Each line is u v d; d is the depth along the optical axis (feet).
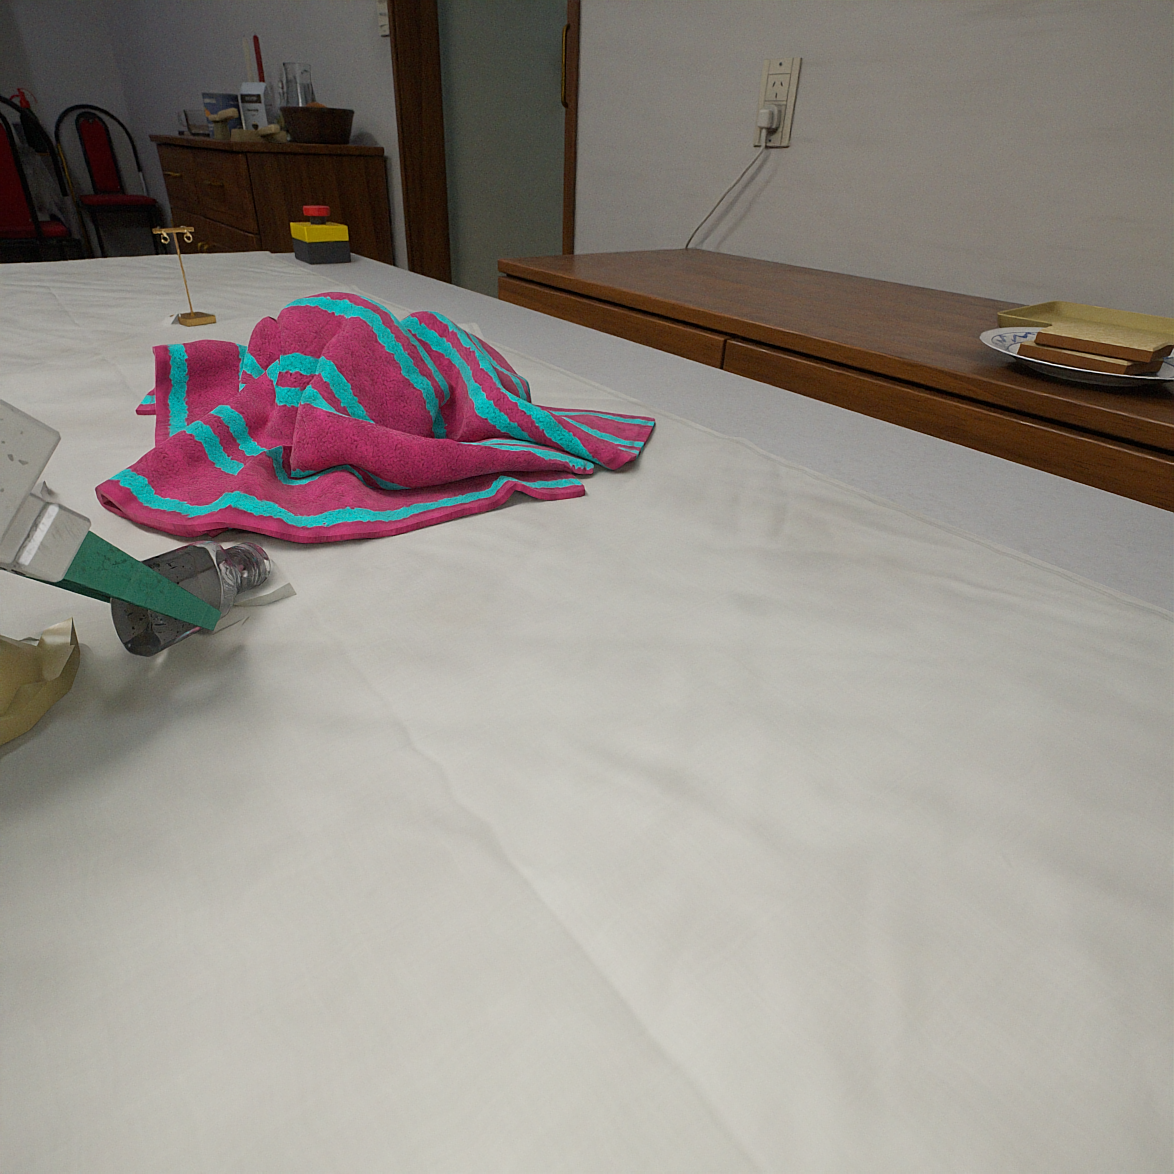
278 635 1.000
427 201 7.414
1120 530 1.404
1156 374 2.137
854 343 2.422
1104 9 2.800
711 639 1.033
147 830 0.715
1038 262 3.212
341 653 0.971
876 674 0.978
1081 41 2.881
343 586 1.115
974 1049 0.570
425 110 7.042
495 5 7.531
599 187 5.186
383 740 0.834
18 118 14.419
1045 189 3.114
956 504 1.480
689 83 4.352
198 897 0.655
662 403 1.986
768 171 4.112
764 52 3.927
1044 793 0.805
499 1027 0.570
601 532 1.304
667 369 2.293
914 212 3.560
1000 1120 0.528
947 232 3.468
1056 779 0.824
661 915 0.658
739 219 4.352
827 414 1.960
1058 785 0.816
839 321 2.734
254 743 0.822
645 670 0.965
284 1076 0.534
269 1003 0.578
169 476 1.296
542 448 1.482
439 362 1.580
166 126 13.412
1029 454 2.039
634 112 4.743
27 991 0.579
